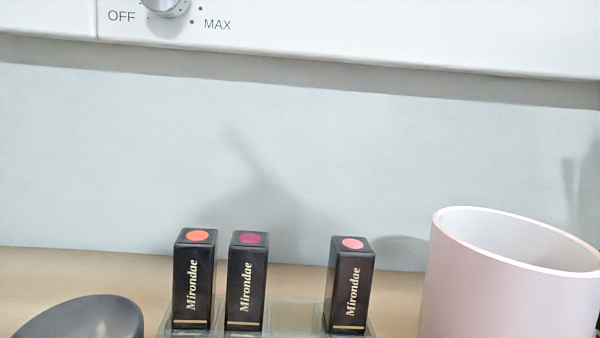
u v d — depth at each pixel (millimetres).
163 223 297
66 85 276
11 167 287
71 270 263
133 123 282
